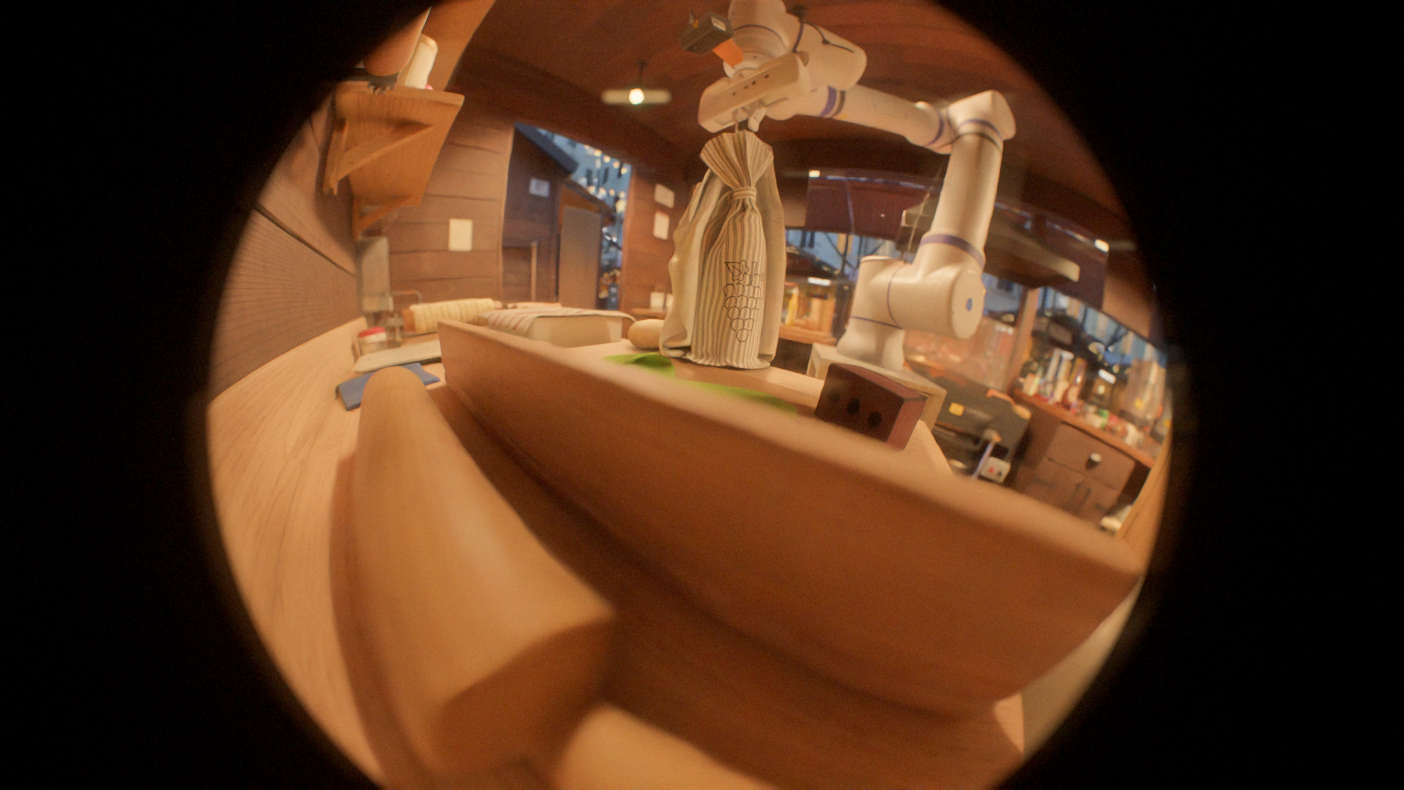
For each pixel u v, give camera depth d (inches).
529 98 30.89
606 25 19.44
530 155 69.37
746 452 2.34
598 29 20.14
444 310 19.70
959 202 13.40
